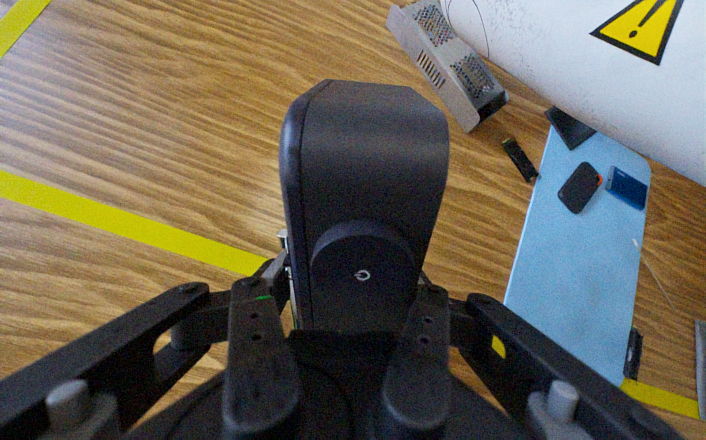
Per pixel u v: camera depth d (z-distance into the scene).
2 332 0.237
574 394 0.055
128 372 0.059
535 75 0.125
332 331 0.109
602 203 0.427
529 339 0.073
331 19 0.380
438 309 0.075
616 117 0.102
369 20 0.395
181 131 0.305
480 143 0.399
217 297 0.089
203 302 0.083
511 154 0.400
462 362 0.328
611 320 0.388
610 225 0.422
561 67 0.109
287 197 0.070
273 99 0.337
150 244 0.276
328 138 0.065
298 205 0.071
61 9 0.300
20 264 0.249
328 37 0.373
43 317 0.246
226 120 0.319
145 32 0.317
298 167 0.065
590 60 0.097
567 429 0.054
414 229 0.077
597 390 0.056
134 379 0.061
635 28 0.083
